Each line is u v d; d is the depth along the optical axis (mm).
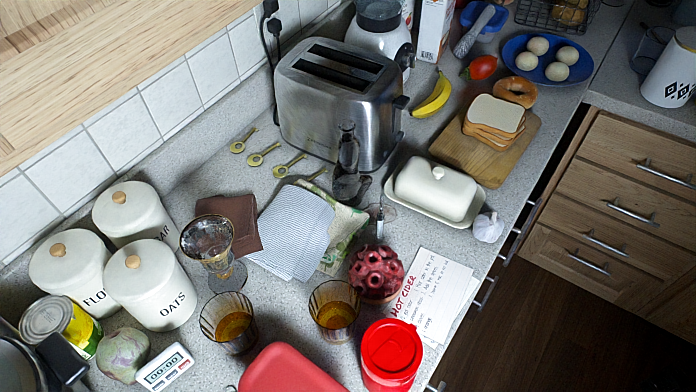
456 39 1210
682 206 1151
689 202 1141
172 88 814
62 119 351
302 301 751
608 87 1075
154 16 357
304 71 877
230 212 852
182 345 710
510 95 983
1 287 682
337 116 815
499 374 1545
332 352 698
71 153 703
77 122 363
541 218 1477
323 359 691
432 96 1021
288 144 979
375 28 965
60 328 628
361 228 830
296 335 716
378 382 579
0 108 292
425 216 853
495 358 1578
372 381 594
